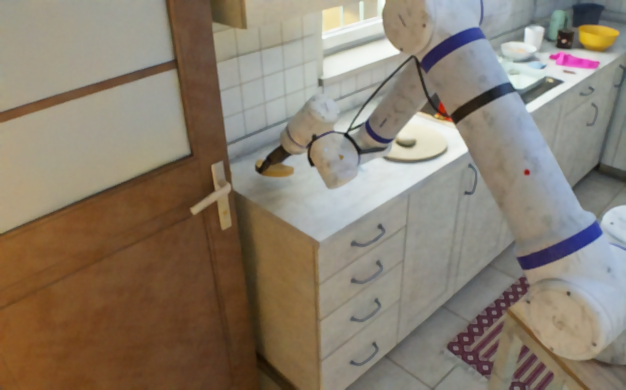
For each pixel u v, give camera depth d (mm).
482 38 939
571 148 2857
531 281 914
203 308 1680
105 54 1166
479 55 921
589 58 2785
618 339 1004
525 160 891
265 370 2193
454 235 2158
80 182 1240
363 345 1944
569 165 2945
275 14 1393
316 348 1758
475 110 918
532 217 891
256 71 1837
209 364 1804
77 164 1218
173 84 1320
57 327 1320
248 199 1672
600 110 3004
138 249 1415
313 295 1632
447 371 2154
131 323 1491
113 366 1502
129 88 1240
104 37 1150
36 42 1051
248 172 1811
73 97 1144
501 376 1261
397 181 1729
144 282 1471
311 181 1746
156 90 1293
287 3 1407
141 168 1346
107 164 1273
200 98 1373
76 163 1215
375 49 2374
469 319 2400
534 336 1109
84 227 1272
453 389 2076
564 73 2582
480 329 2332
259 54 1818
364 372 2168
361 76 2246
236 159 1896
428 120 2131
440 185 1912
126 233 1367
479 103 913
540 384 2061
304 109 1447
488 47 938
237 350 1881
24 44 1035
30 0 1011
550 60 2760
